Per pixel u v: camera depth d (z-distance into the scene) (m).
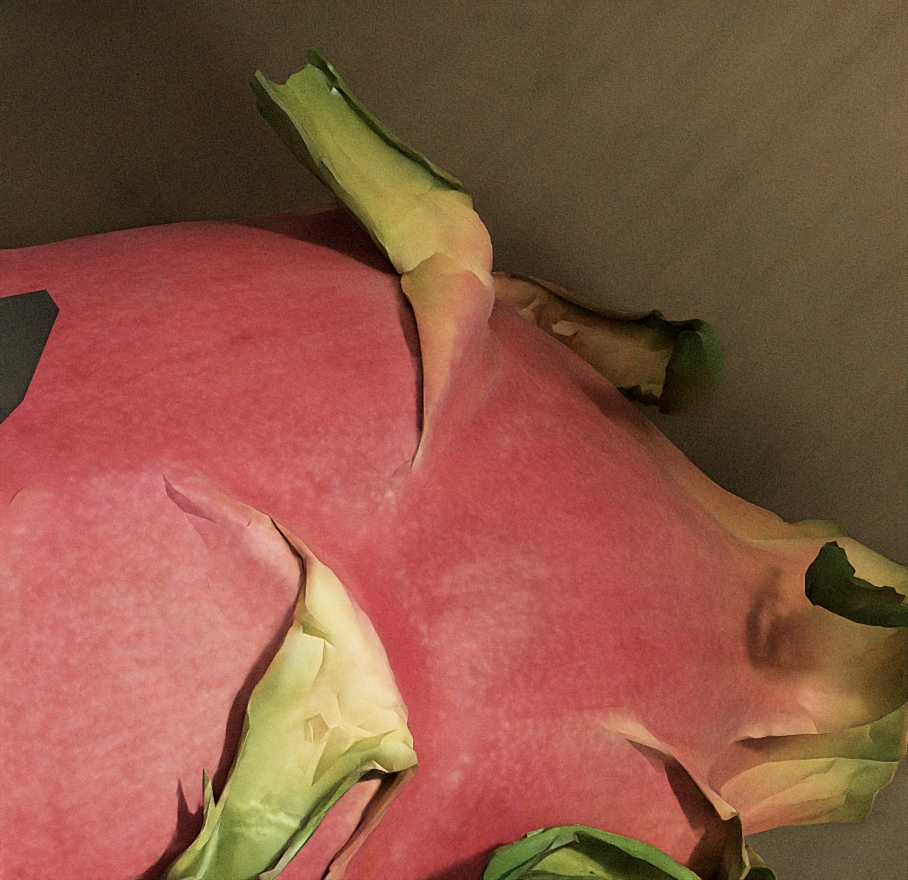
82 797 0.160
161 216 0.229
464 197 0.190
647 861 0.178
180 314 0.177
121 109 0.227
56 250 0.188
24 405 0.169
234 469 0.169
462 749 0.172
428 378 0.177
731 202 0.221
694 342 0.188
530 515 0.180
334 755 0.162
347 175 0.188
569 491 0.183
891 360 0.223
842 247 0.221
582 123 0.221
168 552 0.164
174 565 0.164
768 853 0.237
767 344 0.224
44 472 0.166
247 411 0.172
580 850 0.176
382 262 0.187
